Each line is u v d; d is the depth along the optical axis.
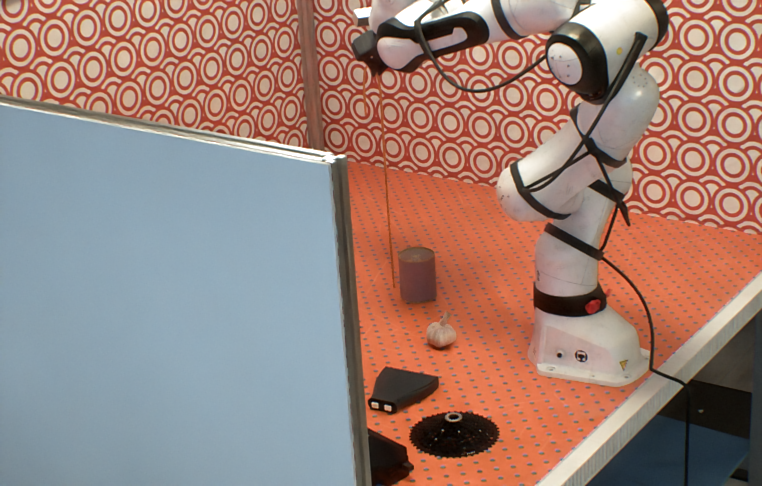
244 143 1.590
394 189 3.308
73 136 1.736
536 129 3.149
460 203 3.191
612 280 2.731
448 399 2.317
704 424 3.595
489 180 3.281
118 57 2.955
